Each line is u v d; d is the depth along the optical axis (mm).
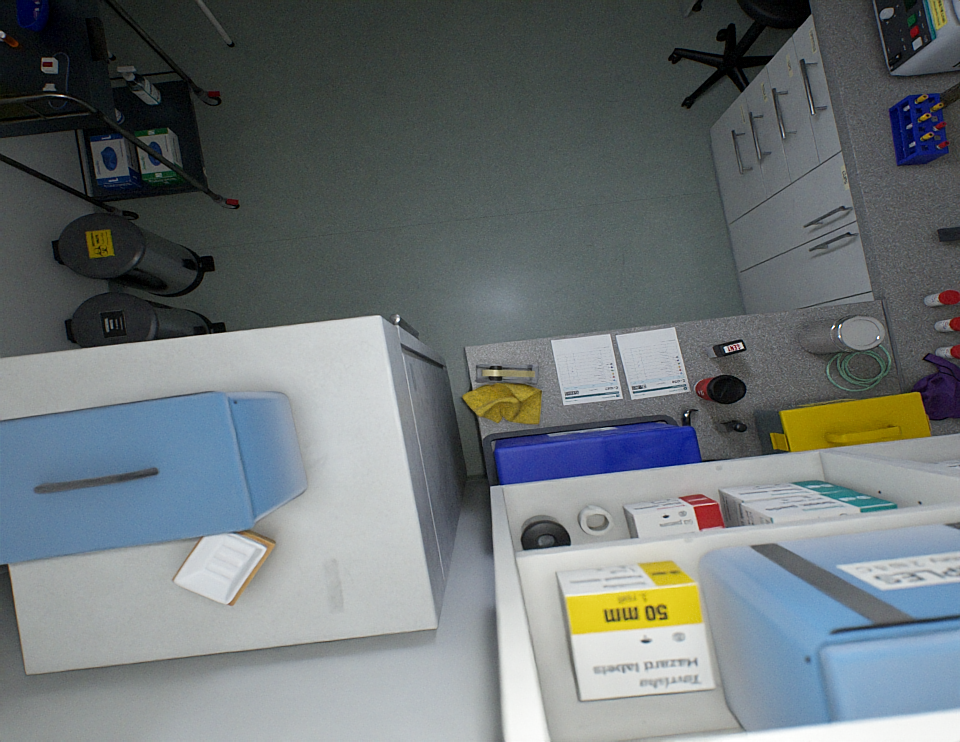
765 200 1845
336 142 2286
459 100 2291
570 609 442
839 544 474
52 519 584
